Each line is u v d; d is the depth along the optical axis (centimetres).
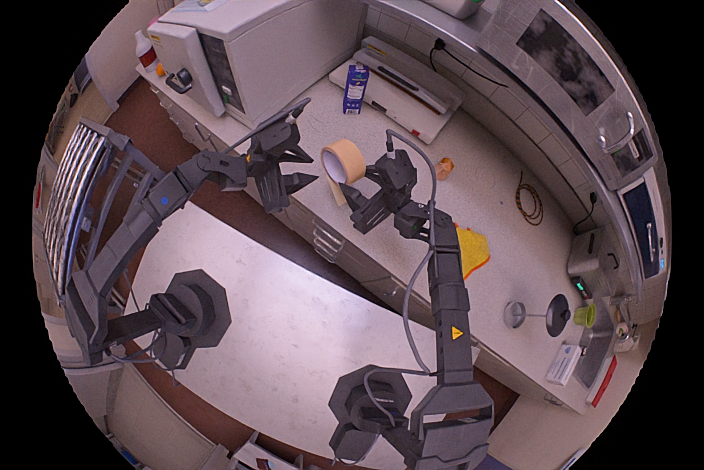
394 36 67.4
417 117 67.4
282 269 62.8
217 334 56.2
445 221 38.5
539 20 15.0
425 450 18.8
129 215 24.1
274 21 36.8
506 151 74.6
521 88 29.3
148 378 114.7
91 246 84.5
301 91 67.6
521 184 72.5
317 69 65.0
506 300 63.4
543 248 68.7
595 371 64.5
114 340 23.3
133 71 140.1
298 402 55.7
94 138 69.6
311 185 63.6
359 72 54.1
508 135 70.7
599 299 70.9
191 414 114.7
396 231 63.6
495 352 60.5
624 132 15.4
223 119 65.0
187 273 58.4
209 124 64.2
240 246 62.7
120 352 108.1
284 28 40.8
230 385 54.3
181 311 46.1
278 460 96.3
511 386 121.0
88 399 40.3
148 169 119.5
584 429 42.2
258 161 35.1
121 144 83.5
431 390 25.2
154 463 78.8
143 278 56.6
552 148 61.3
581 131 24.2
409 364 61.2
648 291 39.4
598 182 28.5
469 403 22.5
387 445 54.8
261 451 96.6
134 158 103.1
